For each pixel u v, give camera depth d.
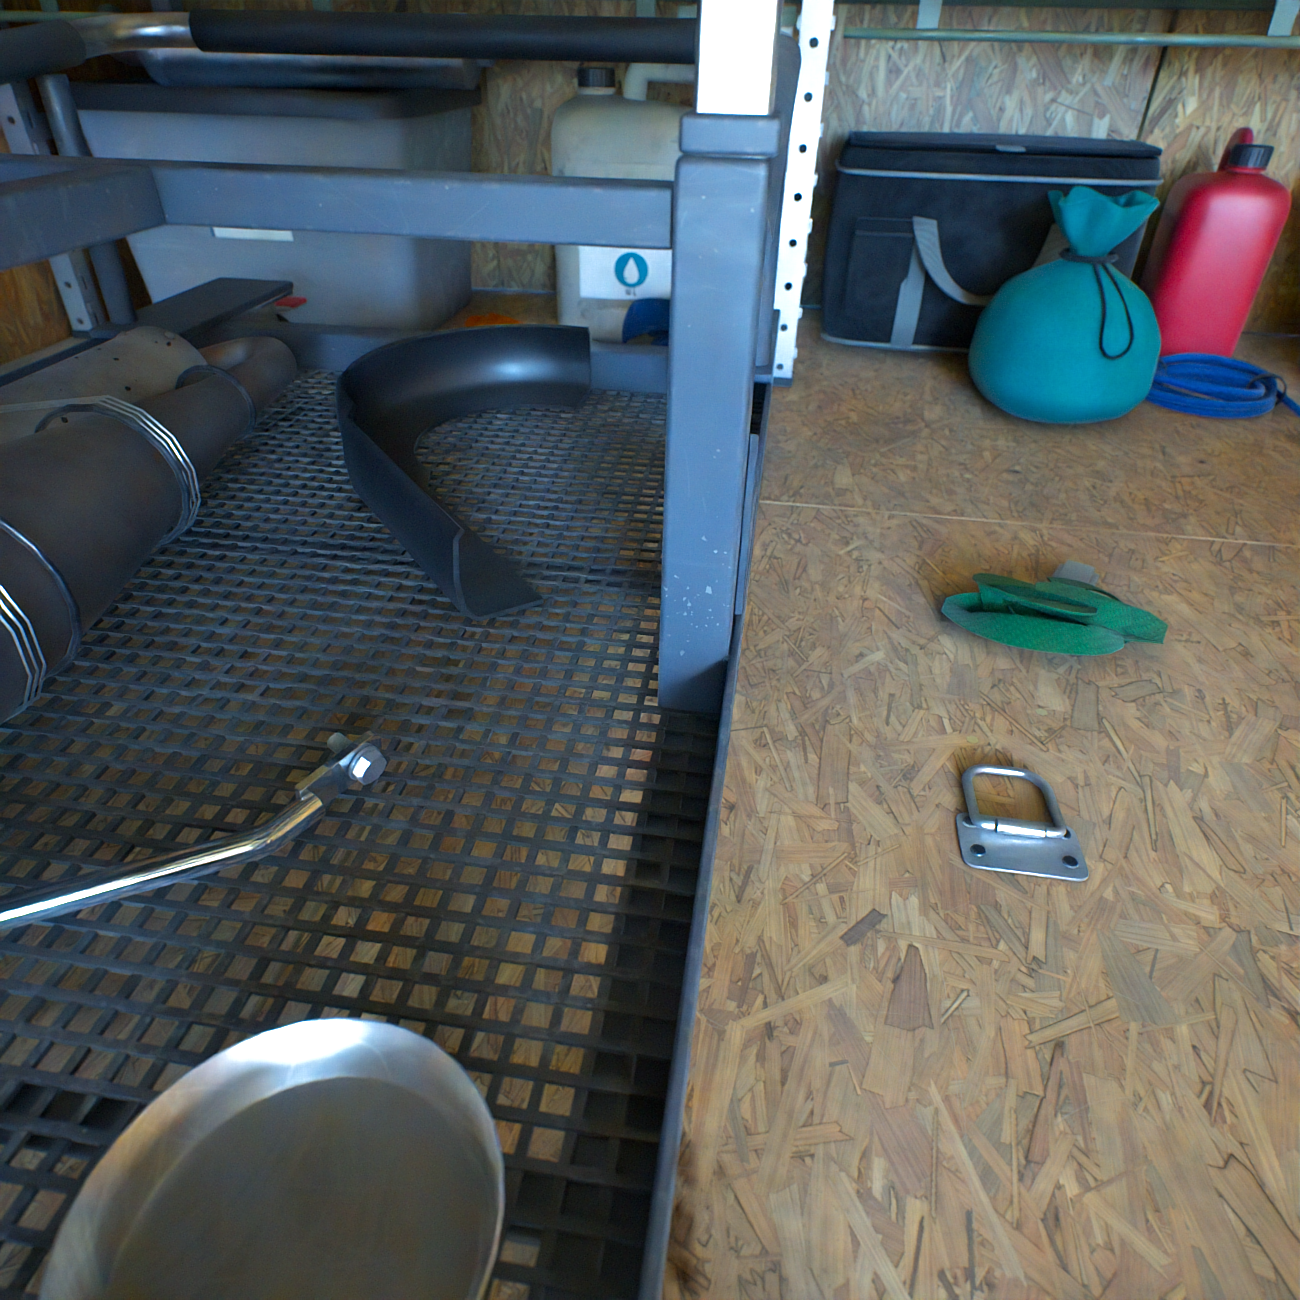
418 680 0.428
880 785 0.539
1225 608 0.718
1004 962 0.437
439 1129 0.244
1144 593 0.735
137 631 0.458
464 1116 0.239
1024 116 1.302
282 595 0.492
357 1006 0.284
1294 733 0.588
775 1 0.260
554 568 0.528
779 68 0.518
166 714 0.583
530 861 0.336
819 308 1.548
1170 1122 0.373
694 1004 0.255
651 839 0.351
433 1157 0.238
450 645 0.454
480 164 1.453
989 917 0.459
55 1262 0.200
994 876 0.482
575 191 0.300
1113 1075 0.390
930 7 0.900
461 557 0.520
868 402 1.113
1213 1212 0.345
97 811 0.353
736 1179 0.352
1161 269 1.206
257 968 0.296
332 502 0.589
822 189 1.398
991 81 1.285
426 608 0.482
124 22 0.726
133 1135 0.225
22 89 1.115
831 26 0.938
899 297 1.224
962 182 1.141
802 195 1.028
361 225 0.318
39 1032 0.275
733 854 0.492
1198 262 1.164
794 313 1.105
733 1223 0.338
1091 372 0.986
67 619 0.387
